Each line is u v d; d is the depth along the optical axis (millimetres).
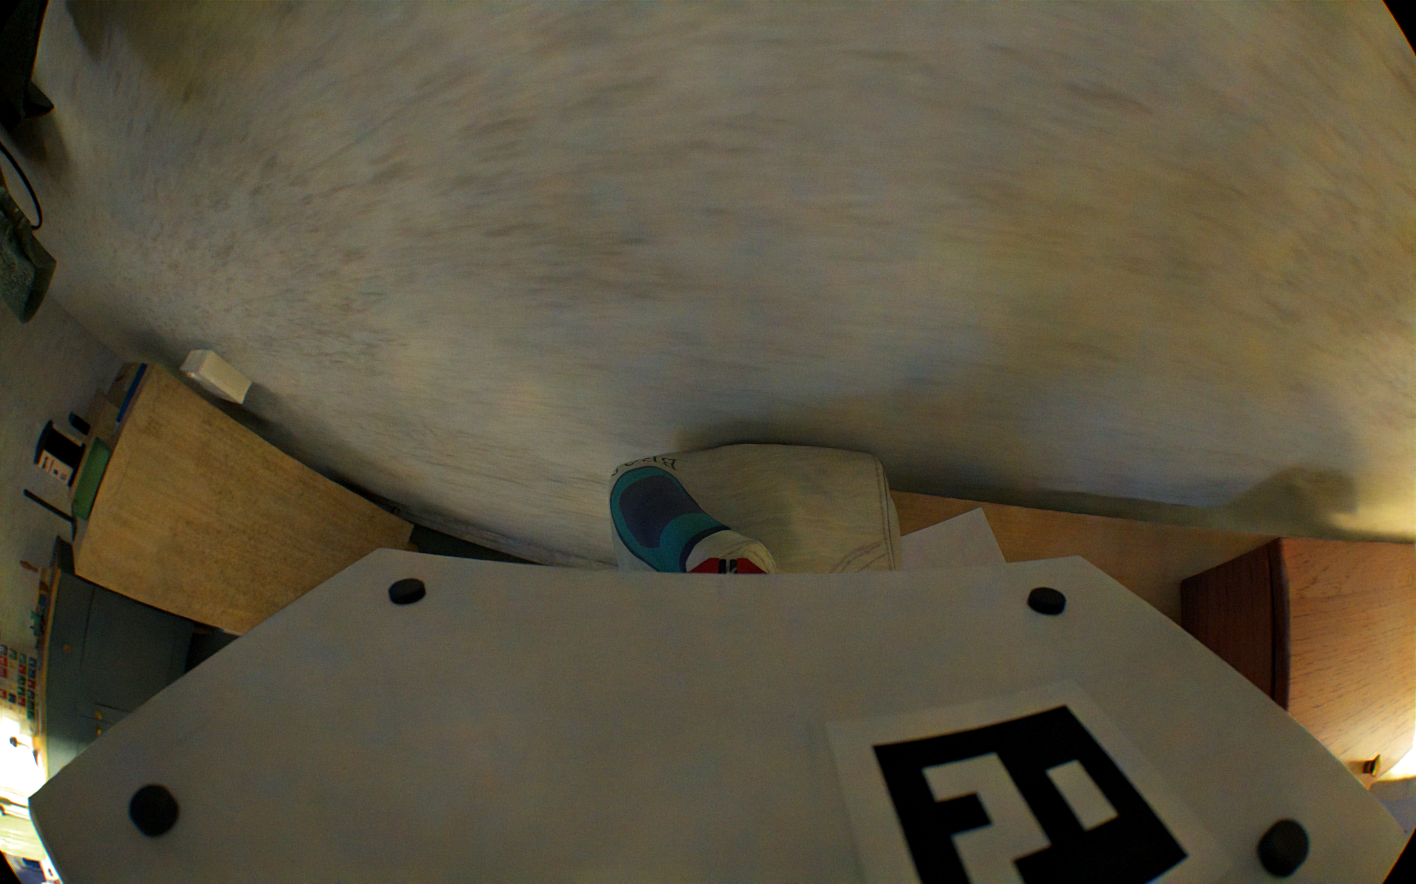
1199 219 72
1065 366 145
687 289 168
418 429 419
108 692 569
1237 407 118
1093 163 78
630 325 196
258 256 193
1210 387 118
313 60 86
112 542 330
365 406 401
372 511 924
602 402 269
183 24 50
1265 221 58
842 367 187
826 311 160
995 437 201
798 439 253
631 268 164
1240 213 62
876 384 191
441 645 51
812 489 231
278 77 89
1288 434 111
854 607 61
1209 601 145
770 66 87
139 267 226
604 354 221
